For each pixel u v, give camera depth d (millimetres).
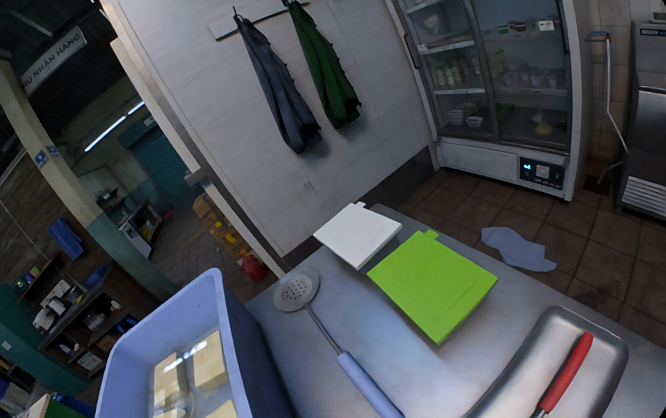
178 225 4650
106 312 1948
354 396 244
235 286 2026
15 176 1158
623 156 841
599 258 733
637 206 642
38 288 1469
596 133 1027
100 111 4467
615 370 102
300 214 1519
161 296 2224
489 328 232
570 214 1005
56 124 3751
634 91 535
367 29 1316
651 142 466
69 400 686
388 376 248
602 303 597
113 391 243
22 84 1047
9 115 964
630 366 93
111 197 4518
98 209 1790
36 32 992
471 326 247
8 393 902
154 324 349
